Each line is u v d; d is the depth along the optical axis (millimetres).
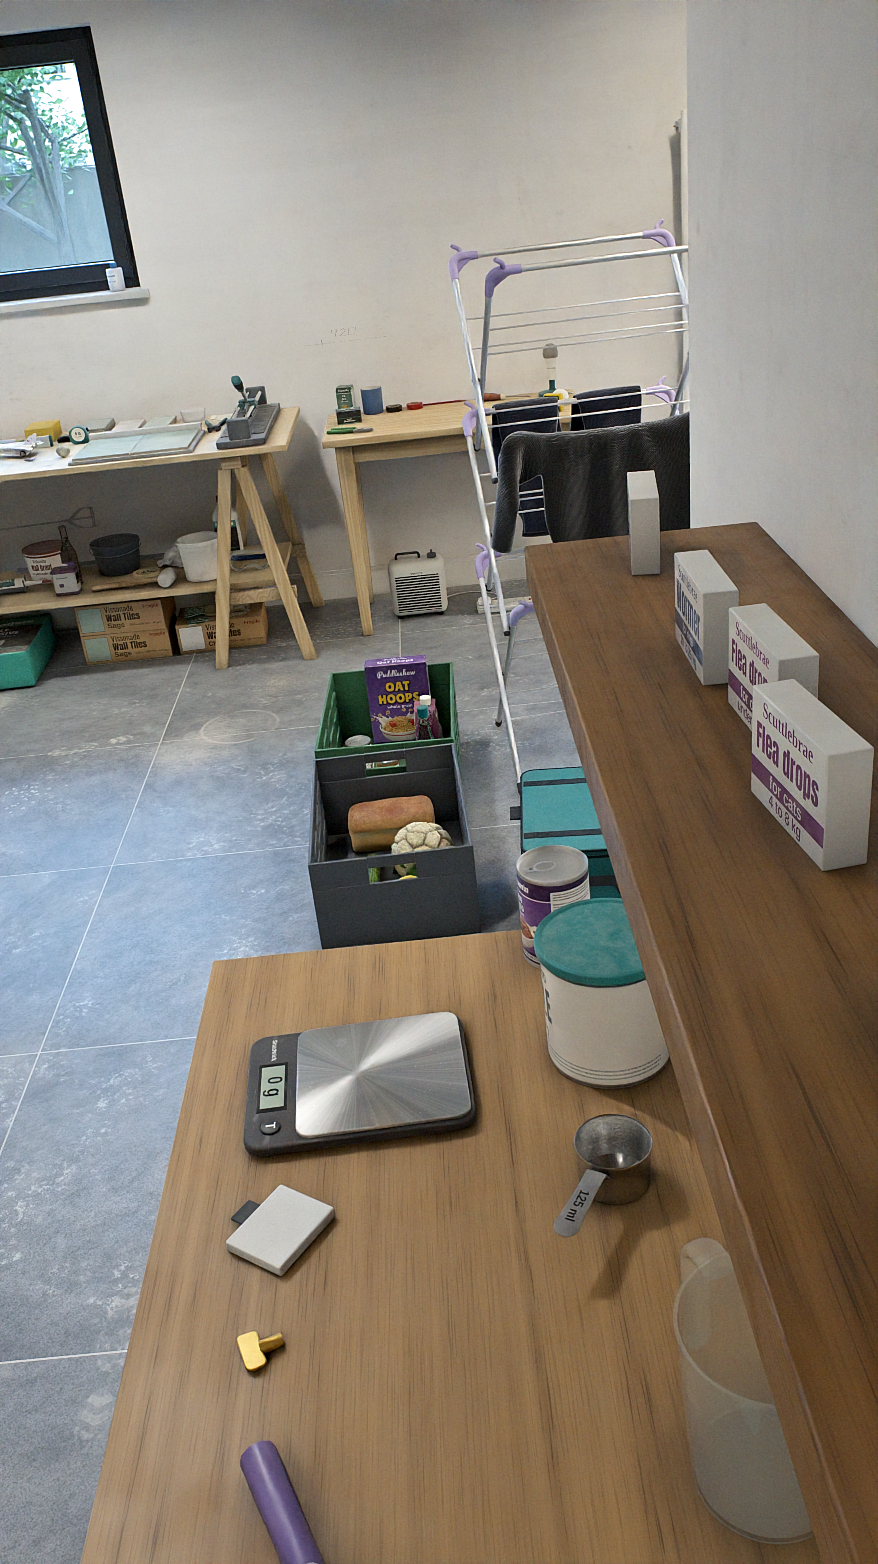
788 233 912
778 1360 370
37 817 3768
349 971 1362
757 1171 422
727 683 781
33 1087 2645
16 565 5228
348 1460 855
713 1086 461
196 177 4595
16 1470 1861
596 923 1169
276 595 4636
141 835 3600
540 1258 991
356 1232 1034
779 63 892
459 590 5258
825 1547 334
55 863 3503
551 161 4608
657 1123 1111
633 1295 952
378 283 4778
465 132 4557
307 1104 1152
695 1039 485
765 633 688
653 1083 1157
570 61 4466
